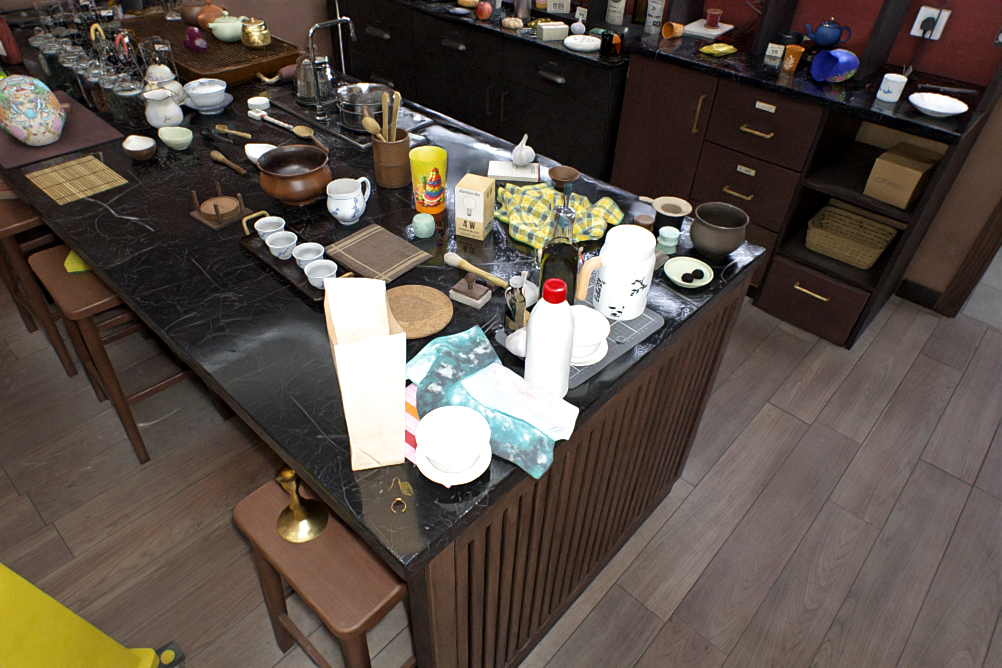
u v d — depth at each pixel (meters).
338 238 1.314
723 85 2.223
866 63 2.107
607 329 1.019
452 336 1.081
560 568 1.311
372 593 1.028
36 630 1.049
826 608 1.614
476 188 1.263
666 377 1.245
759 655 1.520
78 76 1.803
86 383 2.130
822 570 1.694
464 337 1.081
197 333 1.075
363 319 0.860
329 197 1.317
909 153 2.093
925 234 2.482
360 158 1.599
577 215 1.320
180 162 1.552
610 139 2.650
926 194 1.968
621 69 2.468
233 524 1.744
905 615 1.607
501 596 1.114
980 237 2.349
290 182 1.348
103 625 1.526
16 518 1.737
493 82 2.872
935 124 1.864
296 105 1.823
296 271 1.210
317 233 1.326
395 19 3.120
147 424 2.003
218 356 1.034
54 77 1.912
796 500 1.861
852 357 2.351
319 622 1.547
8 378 2.137
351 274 1.143
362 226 1.353
